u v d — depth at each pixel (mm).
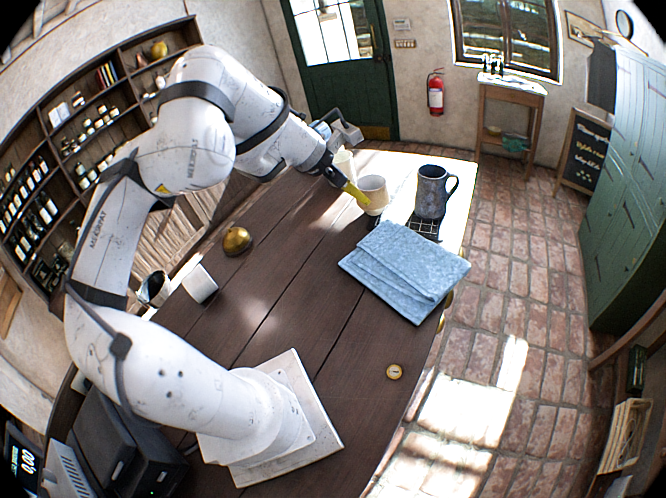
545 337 1088
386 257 496
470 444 869
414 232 527
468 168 679
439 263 459
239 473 273
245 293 526
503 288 1360
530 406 885
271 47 2467
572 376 885
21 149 606
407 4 1571
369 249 519
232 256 612
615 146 795
